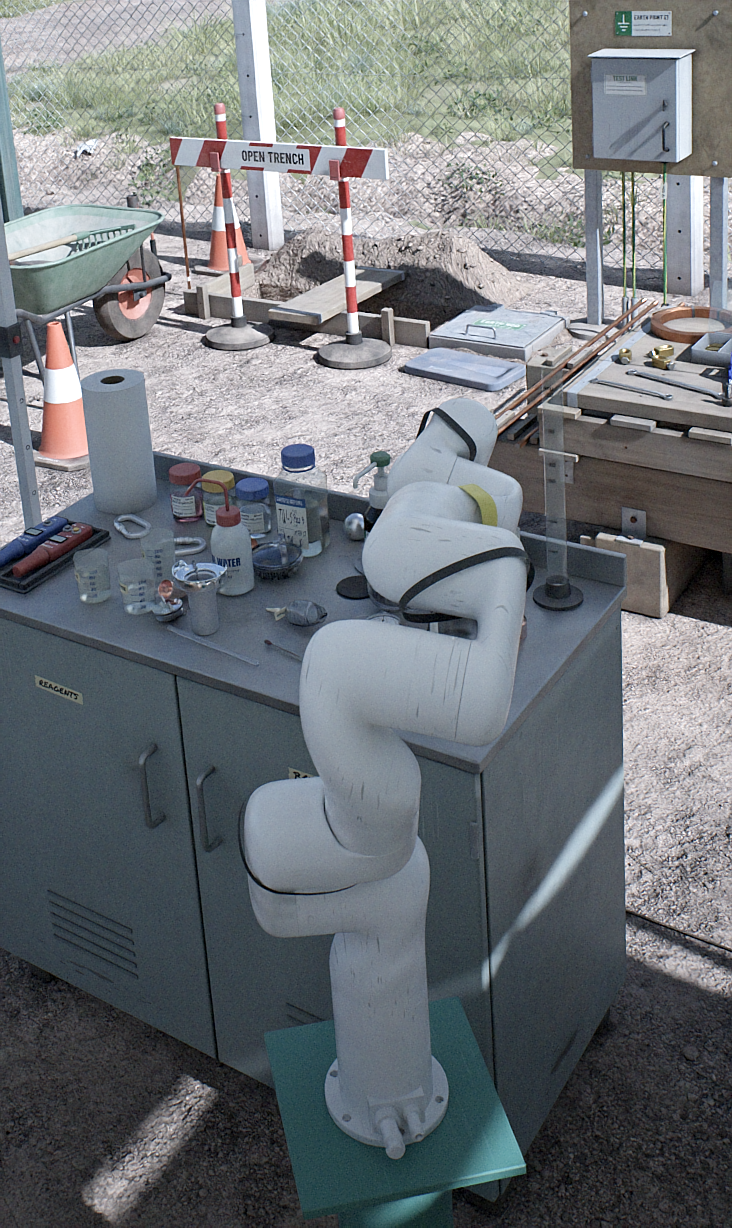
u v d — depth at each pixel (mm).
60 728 2218
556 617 2047
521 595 1241
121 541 2391
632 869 2646
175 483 2419
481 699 1169
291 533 2277
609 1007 2318
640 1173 2053
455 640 1211
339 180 5141
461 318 5527
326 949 2002
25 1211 2078
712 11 4822
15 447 2867
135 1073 2298
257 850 1282
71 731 2204
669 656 3303
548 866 1986
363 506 2356
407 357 5339
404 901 1350
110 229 5500
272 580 2220
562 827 2016
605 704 2112
